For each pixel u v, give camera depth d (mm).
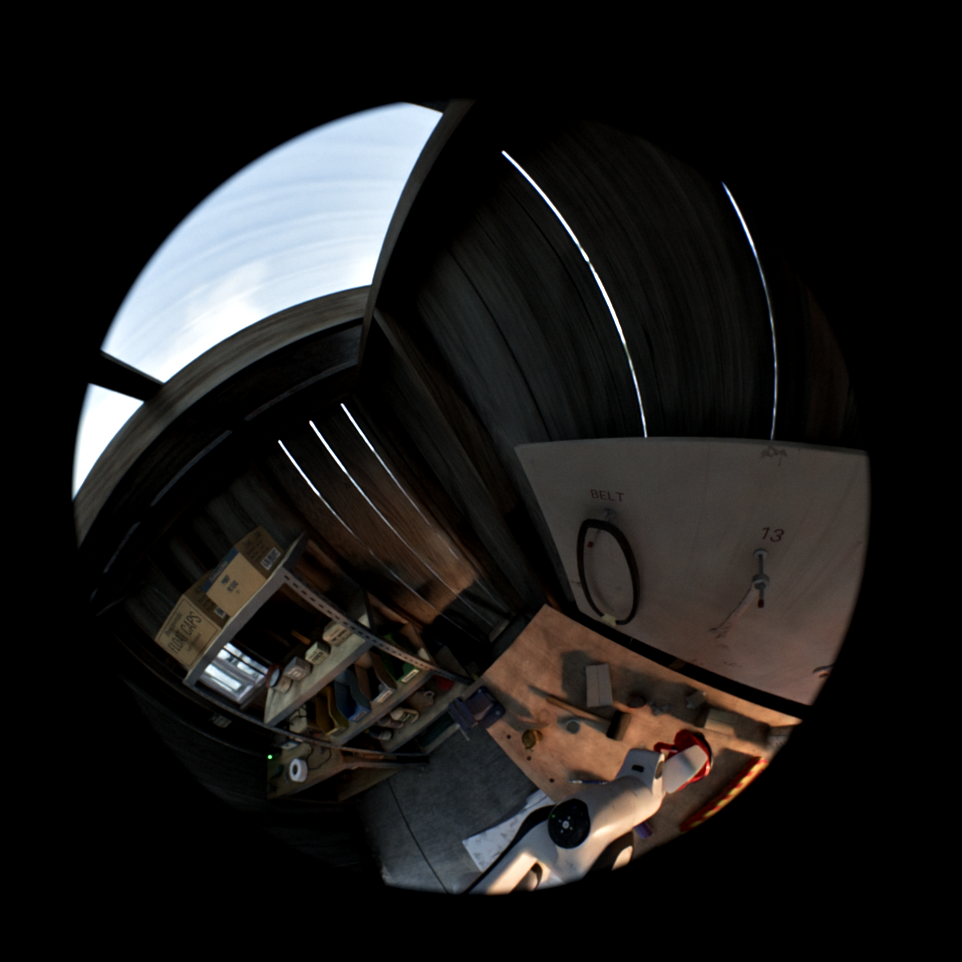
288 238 132
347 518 1008
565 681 584
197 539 518
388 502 1127
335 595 991
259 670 611
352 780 600
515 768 681
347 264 301
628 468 208
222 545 612
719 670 198
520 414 418
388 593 1175
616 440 202
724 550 142
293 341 327
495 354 350
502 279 224
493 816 391
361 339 487
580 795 81
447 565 1392
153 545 297
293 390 764
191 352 171
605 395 259
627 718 334
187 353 162
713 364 117
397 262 232
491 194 111
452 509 1213
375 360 652
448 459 856
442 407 468
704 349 116
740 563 126
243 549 428
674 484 169
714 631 148
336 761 471
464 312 317
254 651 622
